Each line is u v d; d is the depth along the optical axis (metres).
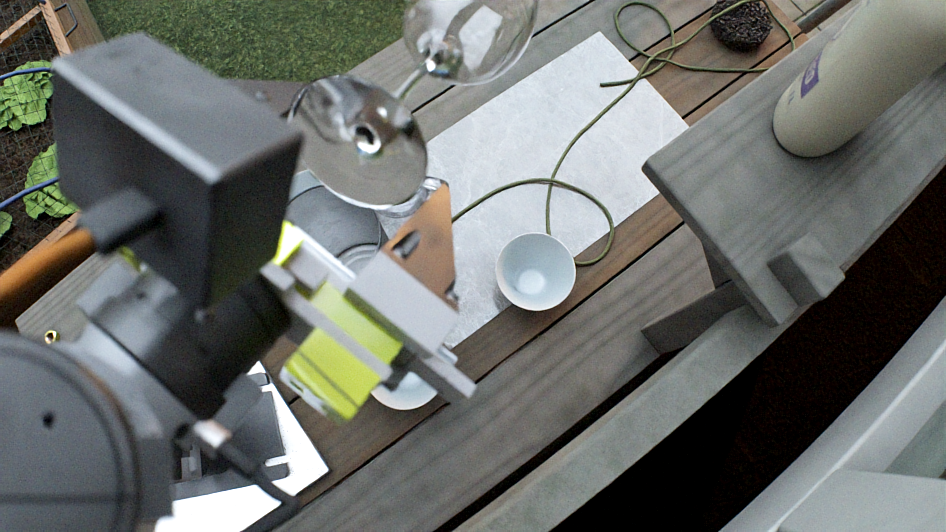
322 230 0.633
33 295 1.201
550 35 0.800
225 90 0.144
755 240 0.388
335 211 0.604
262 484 0.192
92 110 0.128
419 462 0.669
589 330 0.704
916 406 0.357
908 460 0.348
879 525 0.257
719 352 0.428
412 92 0.780
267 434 0.657
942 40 0.246
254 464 0.193
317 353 0.206
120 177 0.136
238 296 0.200
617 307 0.710
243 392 0.206
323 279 0.221
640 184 0.746
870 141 0.406
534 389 0.688
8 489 0.094
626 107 0.772
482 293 0.714
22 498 0.095
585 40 0.797
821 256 0.352
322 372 0.204
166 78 0.138
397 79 0.785
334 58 1.757
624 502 0.404
